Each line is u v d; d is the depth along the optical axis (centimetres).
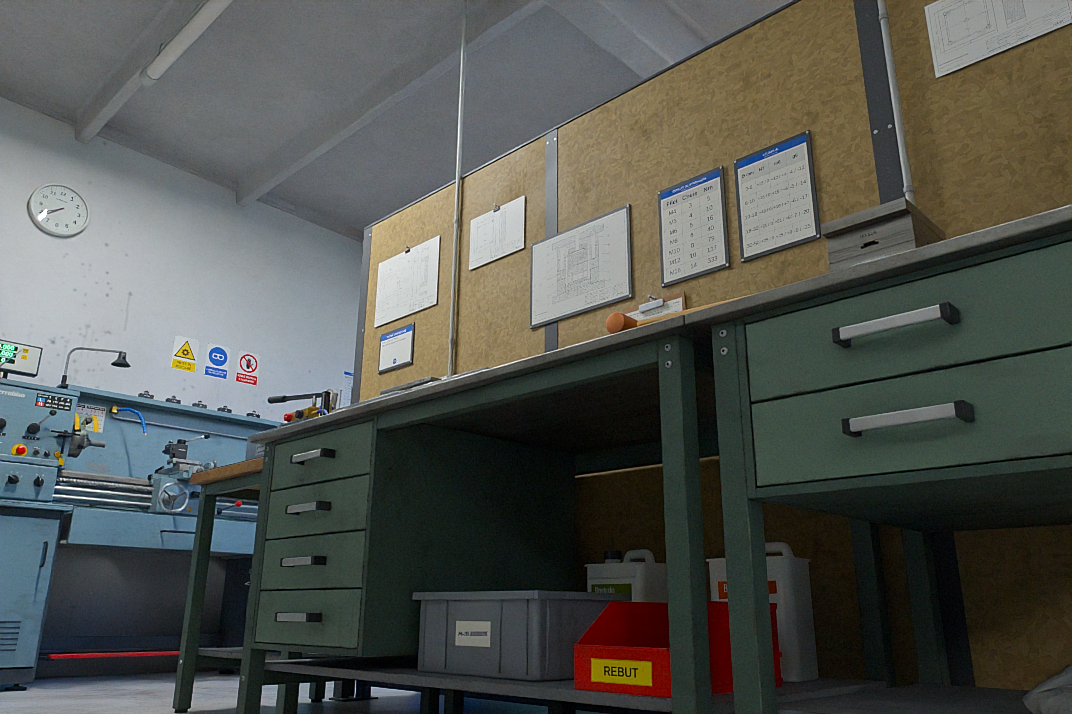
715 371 132.1
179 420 463.9
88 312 456.3
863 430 109.9
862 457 112.3
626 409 191.2
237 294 523.5
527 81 430.4
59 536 362.2
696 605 126.6
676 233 247.0
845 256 150.8
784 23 237.0
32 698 313.7
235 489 280.6
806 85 227.0
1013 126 185.7
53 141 461.9
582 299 268.7
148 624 445.2
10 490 355.5
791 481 118.8
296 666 205.3
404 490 197.7
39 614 349.3
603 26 346.4
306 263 565.5
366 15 387.7
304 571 203.8
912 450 107.8
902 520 149.2
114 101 434.0
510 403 186.6
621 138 273.6
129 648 436.0
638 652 136.9
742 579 120.7
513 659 163.6
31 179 449.4
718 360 132.2
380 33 399.1
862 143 211.1
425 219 345.4
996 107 189.3
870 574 175.8
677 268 243.7
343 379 567.2
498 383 168.5
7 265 432.1
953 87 197.5
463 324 311.2
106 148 482.6
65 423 381.5
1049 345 99.4
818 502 126.2
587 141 285.1
